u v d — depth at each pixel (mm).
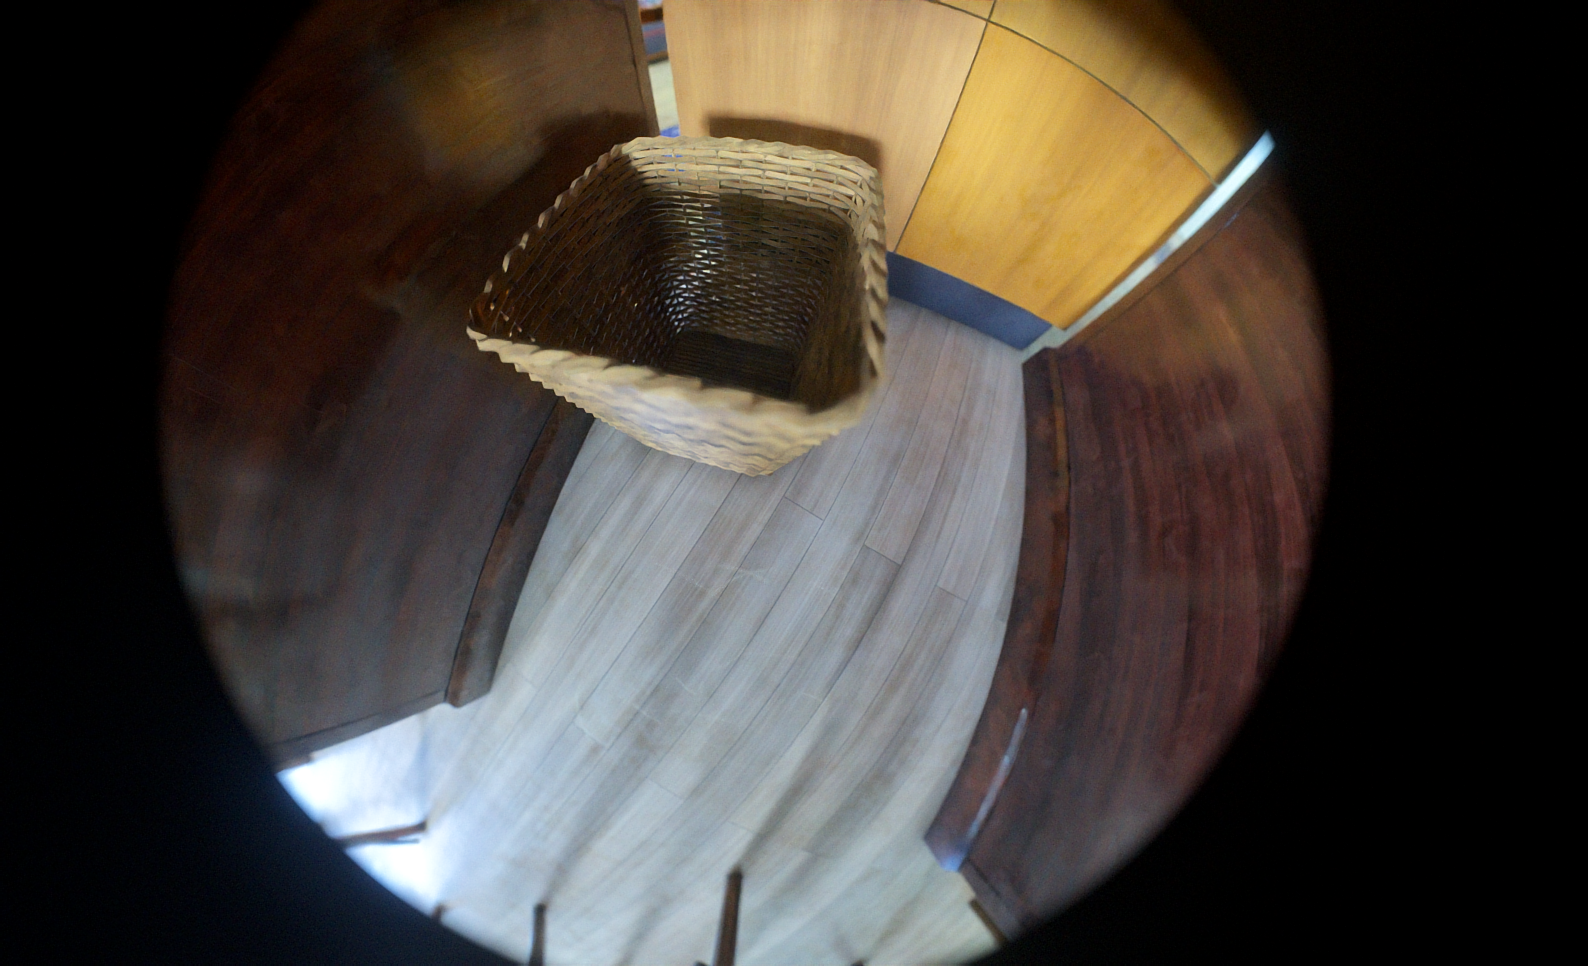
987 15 123
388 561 161
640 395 165
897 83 231
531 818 194
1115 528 214
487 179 172
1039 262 333
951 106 227
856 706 293
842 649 325
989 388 462
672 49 258
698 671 317
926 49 184
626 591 355
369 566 141
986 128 228
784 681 311
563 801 219
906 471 413
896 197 366
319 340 93
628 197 280
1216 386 114
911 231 403
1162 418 181
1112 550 208
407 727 220
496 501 295
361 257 106
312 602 86
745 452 234
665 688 307
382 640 143
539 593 348
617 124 271
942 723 269
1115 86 101
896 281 501
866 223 200
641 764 259
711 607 350
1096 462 272
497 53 115
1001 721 228
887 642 325
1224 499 89
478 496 267
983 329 500
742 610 348
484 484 273
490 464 277
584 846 184
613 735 275
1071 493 303
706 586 360
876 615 340
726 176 263
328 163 60
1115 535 211
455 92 109
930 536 376
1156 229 178
